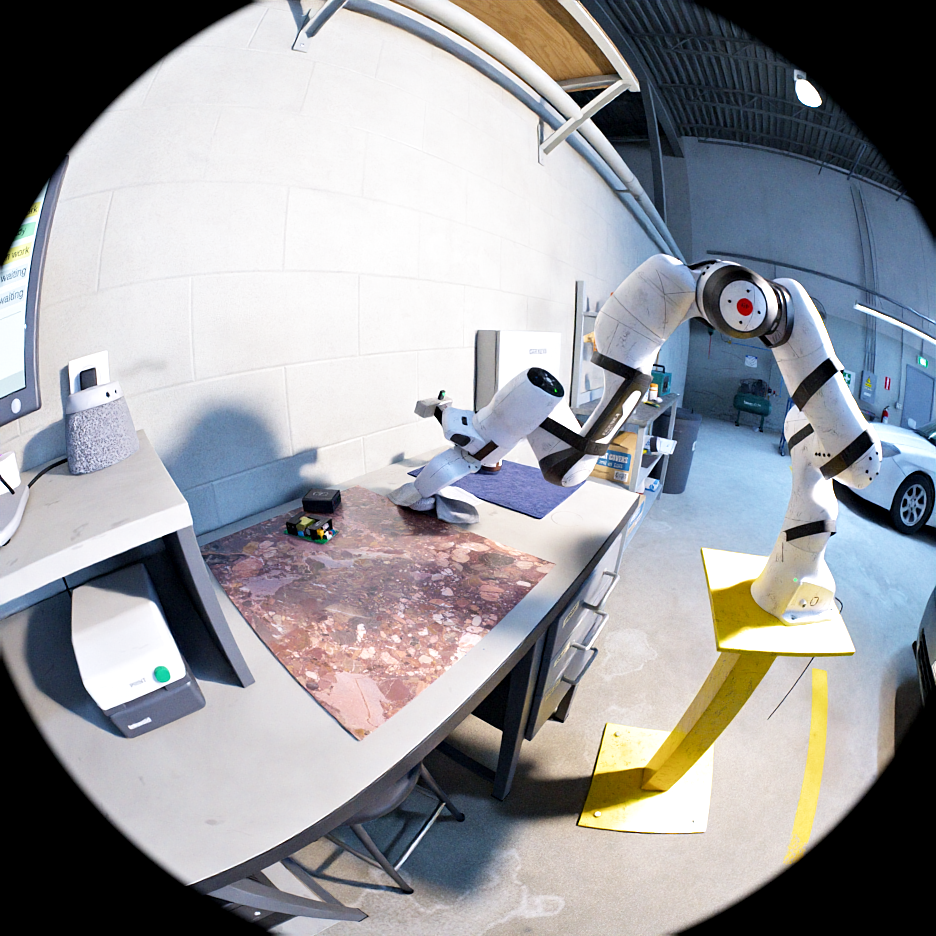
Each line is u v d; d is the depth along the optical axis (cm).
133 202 34.1
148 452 37.8
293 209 62.7
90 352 38.1
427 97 75.8
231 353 62.8
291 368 74.8
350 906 42.0
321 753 27.9
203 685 32.1
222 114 38.5
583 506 82.3
